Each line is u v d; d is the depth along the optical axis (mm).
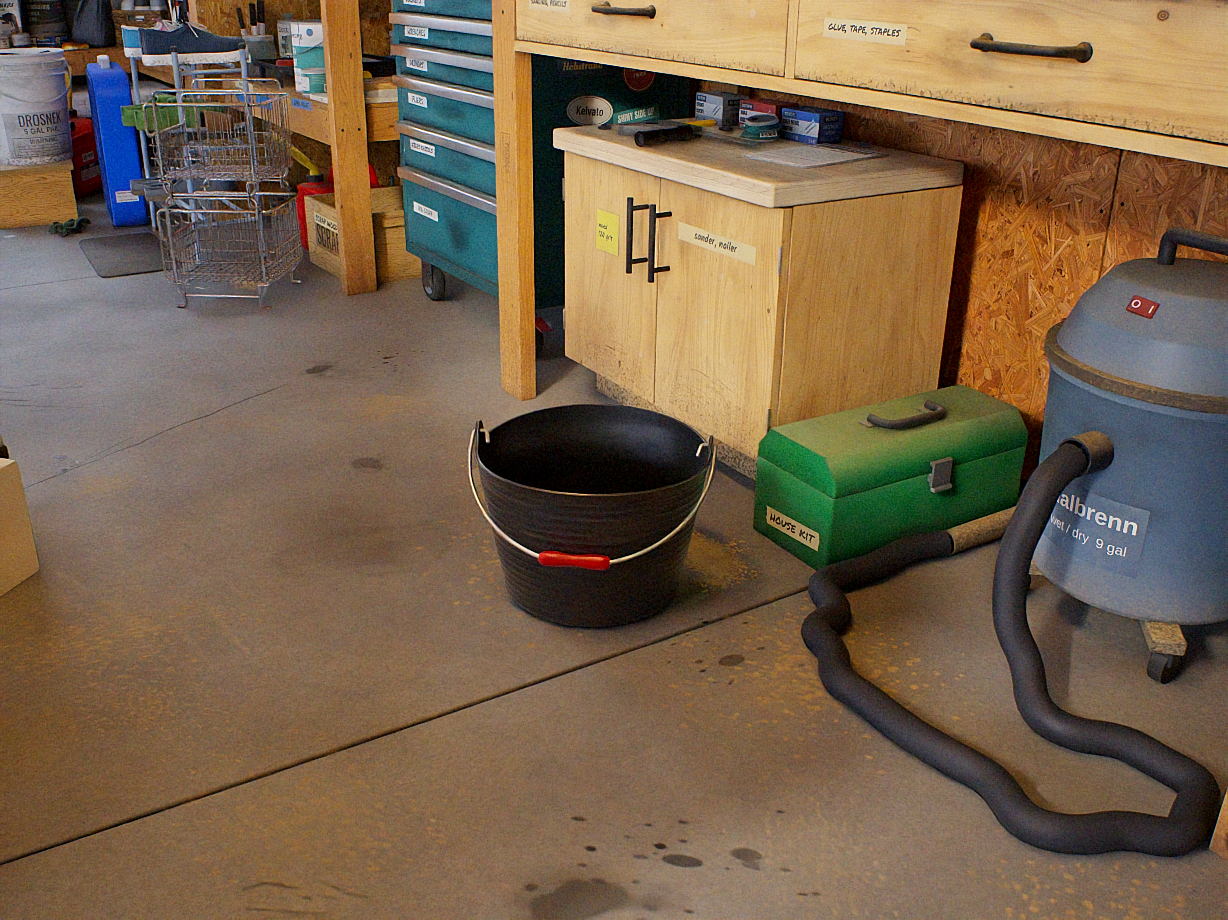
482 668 1537
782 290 1802
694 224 1944
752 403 1912
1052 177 1897
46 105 3854
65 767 1337
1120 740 1348
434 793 1308
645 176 2037
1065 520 1544
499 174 2301
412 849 1225
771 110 2151
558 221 2554
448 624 1636
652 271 2011
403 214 3240
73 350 2723
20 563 1718
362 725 1421
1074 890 1174
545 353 2724
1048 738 1385
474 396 2462
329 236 3316
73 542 1846
